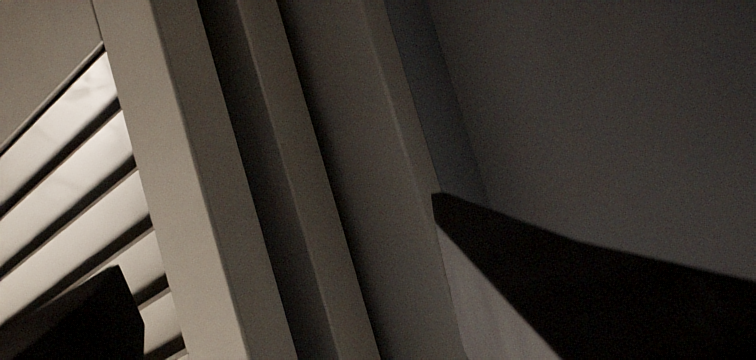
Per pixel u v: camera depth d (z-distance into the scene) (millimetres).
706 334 83
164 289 631
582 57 564
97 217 637
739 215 516
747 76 505
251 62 600
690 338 83
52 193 673
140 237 603
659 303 91
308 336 594
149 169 586
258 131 602
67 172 652
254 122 603
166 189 577
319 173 606
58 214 688
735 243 519
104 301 144
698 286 93
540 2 577
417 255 587
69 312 134
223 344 559
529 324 93
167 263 585
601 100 559
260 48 603
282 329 562
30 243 722
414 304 592
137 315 157
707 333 83
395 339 605
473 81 613
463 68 617
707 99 520
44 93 655
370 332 598
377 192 601
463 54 616
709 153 522
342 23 604
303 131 607
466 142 617
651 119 541
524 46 587
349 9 599
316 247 590
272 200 601
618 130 554
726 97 513
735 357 78
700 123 524
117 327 147
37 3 648
